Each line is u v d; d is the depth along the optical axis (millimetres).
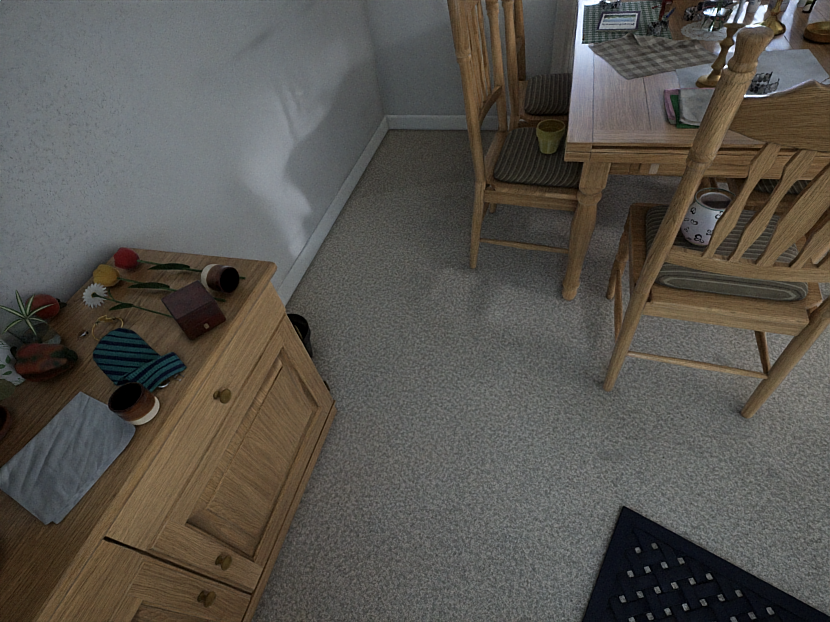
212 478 975
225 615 1066
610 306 1779
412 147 2799
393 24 2507
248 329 1024
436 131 2897
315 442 1431
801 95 705
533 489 1353
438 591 1208
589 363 1618
